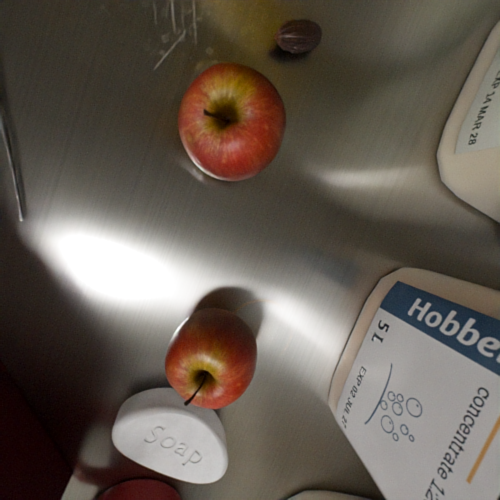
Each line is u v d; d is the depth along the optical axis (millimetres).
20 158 163
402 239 227
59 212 172
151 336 199
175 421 187
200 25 169
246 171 141
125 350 197
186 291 198
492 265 252
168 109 174
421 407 153
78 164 169
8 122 158
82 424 201
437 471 136
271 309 214
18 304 177
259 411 230
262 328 216
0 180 163
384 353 189
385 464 164
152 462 190
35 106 159
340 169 204
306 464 251
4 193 164
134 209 181
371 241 221
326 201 207
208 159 136
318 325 226
